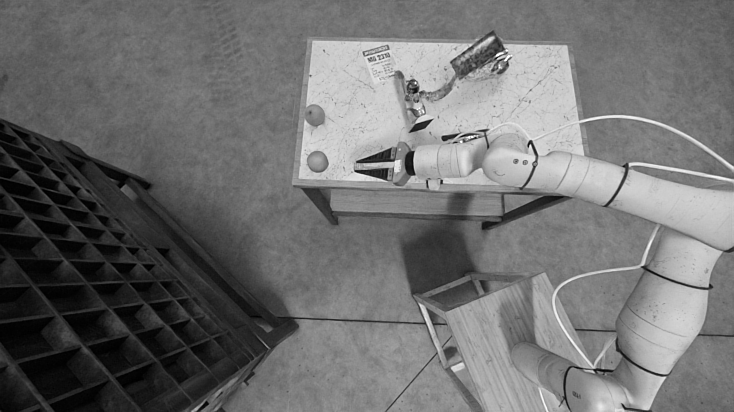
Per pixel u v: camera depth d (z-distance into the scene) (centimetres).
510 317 87.3
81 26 212.3
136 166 184.5
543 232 170.3
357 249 169.5
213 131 189.7
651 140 183.6
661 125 45.7
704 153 180.9
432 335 145.1
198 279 120.8
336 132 95.4
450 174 55.2
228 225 174.2
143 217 131.1
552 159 45.2
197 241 158.7
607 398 53.1
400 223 172.9
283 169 182.5
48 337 58.0
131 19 213.2
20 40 210.0
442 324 159.1
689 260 45.0
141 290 92.1
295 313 161.4
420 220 173.2
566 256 166.8
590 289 162.2
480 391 82.6
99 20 213.4
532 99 97.3
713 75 194.4
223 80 199.2
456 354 155.1
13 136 107.5
